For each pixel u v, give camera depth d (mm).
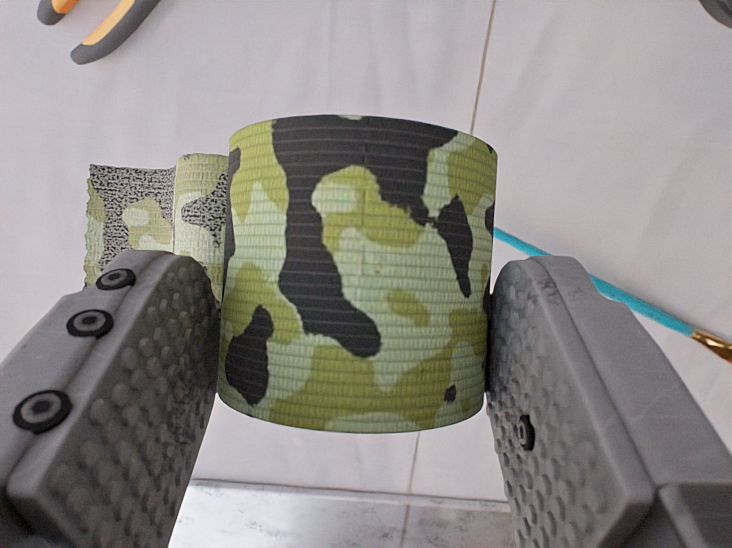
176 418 77
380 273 73
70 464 51
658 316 370
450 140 76
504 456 84
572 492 57
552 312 67
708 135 320
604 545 51
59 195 351
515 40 296
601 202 343
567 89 309
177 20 296
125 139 331
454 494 491
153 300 70
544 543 65
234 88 314
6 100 321
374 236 73
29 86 316
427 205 75
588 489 52
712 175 332
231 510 493
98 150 335
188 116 323
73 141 333
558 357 62
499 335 90
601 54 299
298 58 304
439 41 298
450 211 77
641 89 308
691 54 297
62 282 386
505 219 351
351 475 482
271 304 76
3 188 350
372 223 73
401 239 74
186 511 496
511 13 290
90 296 67
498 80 307
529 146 326
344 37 298
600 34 294
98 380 56
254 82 312
